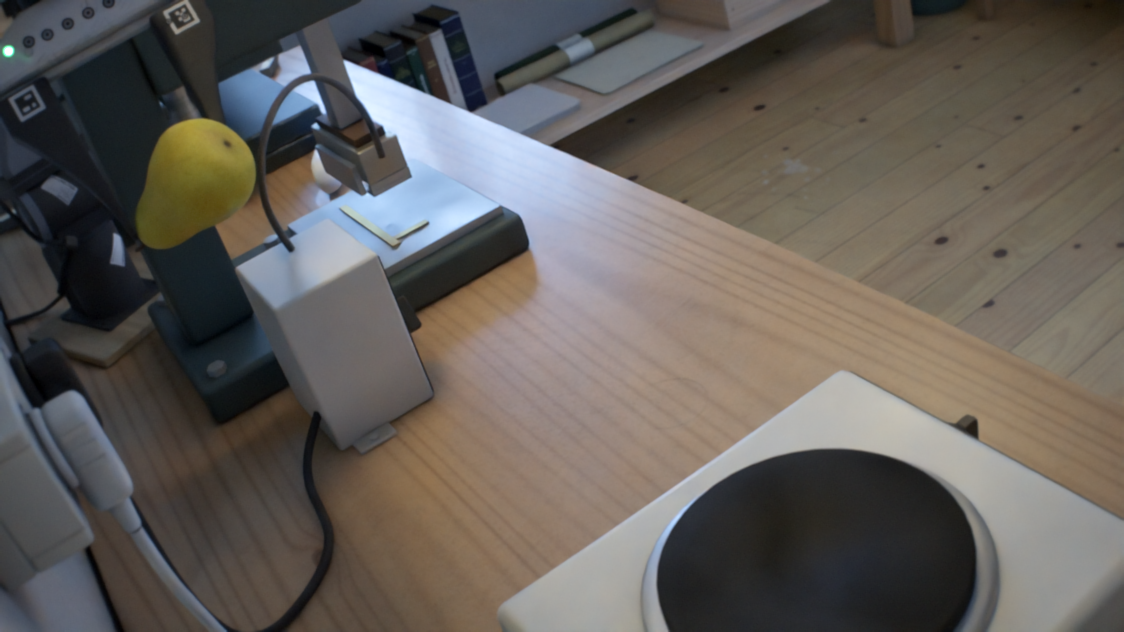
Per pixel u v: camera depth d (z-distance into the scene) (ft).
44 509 1.456
